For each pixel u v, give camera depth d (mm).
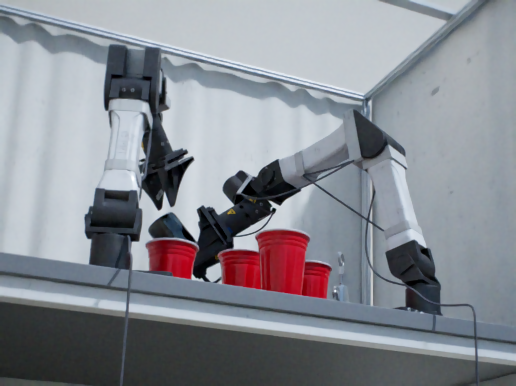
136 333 1552
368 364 1767
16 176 2217
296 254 1445
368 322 1430
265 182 1822
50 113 2313
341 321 1419
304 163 1796
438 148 2334
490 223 2056
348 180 2645
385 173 1670
